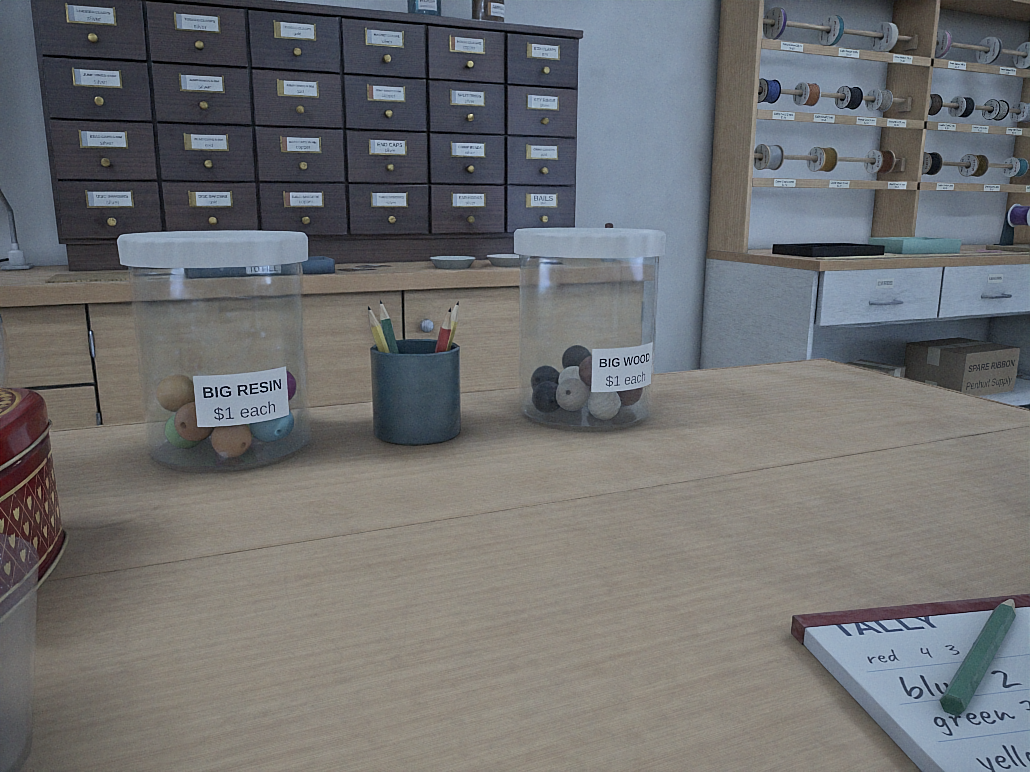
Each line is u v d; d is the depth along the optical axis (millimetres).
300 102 1828
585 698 256
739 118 2423
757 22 2312
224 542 370
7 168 1820
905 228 2752
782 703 254
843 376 732
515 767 224
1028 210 2664
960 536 382
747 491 440
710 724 243
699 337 2703
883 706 241
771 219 2699
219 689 259
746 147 2406
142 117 1707
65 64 1631
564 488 443
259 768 223
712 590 328
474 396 649
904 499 429
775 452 509
